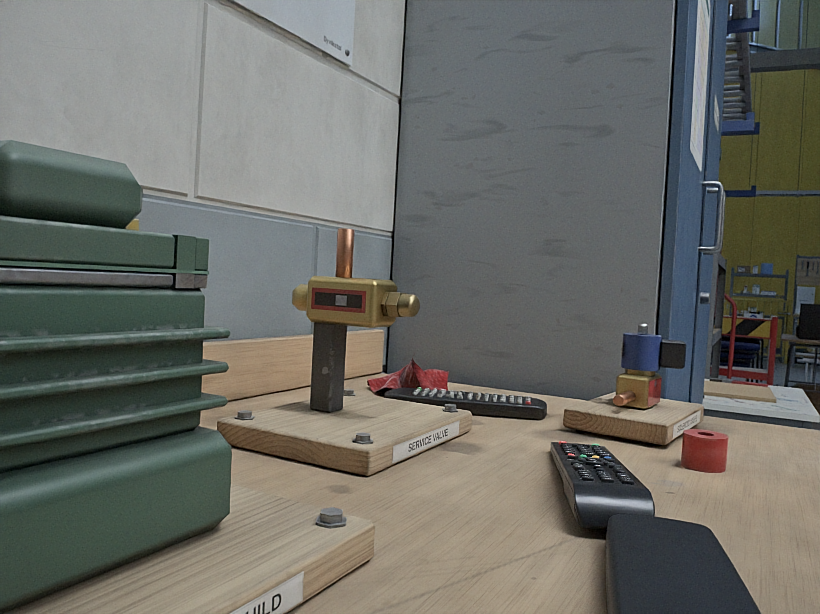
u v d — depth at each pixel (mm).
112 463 267
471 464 549
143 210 653
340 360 628
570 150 952
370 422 589
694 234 1112
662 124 892
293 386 855
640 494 409
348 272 617
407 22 1077
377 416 616
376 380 900
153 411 284
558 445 581
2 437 226
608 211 928
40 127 552
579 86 945
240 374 765
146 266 287
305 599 296
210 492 308
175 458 292
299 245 878
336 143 938
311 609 293
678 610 269
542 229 973
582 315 946
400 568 342
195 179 714
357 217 999
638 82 906
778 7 12587
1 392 224
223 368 318
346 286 596
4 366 231
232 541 310
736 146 12467
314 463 519
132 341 271
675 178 887
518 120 989
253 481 471
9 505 225
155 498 279
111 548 260
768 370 4291
